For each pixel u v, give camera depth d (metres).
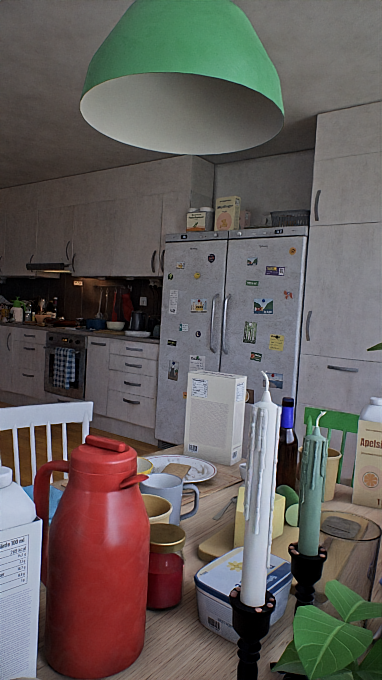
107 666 0.534
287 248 3.211
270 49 2.402
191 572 0.766
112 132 0.913
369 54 2.394
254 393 3.374
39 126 3.646
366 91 2.782
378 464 1.070
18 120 3.550
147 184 4.372
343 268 3.035
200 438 1.355
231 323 3.481
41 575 0.619
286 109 3.088
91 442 0.578
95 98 0.848
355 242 2.988
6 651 0.477
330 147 3.081
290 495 0.956
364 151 2.953
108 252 4.683
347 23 2.155
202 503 1.044
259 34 2.279
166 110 0.954
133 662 0.559
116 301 5.100
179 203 4.150
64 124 3.575
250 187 4.124
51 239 5.213
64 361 4.546
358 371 2.985
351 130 3.000
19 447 3.809
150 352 4.019
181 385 3.764
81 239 4.919
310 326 3.171
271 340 3.289
